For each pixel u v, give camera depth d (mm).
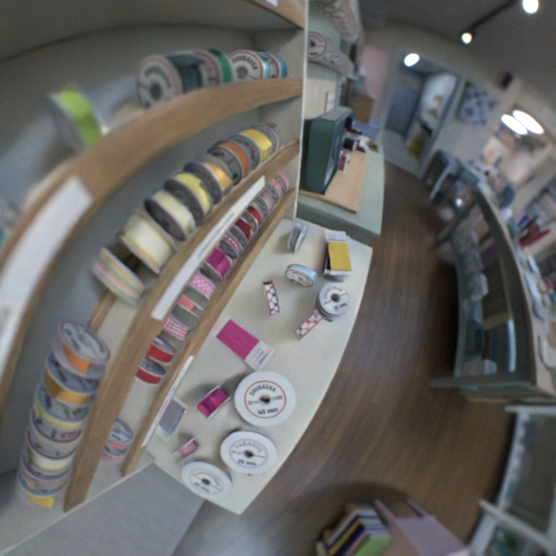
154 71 76
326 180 607
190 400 385
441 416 684
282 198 518
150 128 91
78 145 61
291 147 356
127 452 188
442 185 1992
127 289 165
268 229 456
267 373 390
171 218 203
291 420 361
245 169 286
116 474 123
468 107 673
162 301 200
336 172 718
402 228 1611
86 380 124
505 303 630
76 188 62
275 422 328
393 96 2749
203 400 321
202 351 457
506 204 544
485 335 787
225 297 381
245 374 427
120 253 218
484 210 723
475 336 775
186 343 328
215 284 413
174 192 230
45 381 67
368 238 624
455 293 1208
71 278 141
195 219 272
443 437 567
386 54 738
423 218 1707
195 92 101
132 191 196
